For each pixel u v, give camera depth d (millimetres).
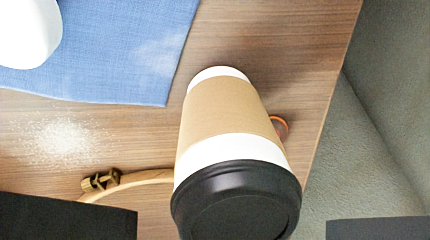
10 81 248
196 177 179
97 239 102
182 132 218
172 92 267
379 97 739
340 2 235
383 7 722
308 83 273
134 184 311
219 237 195
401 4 668
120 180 314
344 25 246
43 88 253
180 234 186
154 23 230
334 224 120
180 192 184
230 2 228
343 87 847
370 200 630
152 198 342
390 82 701
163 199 345
